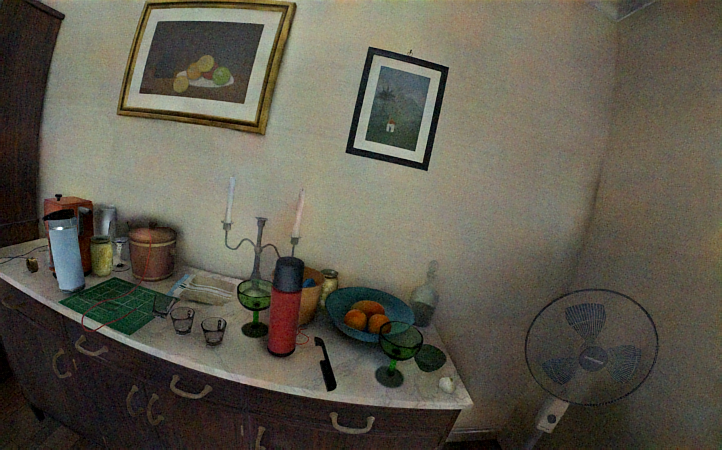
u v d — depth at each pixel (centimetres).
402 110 86.7
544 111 91.1
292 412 51.6
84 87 72.9
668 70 62.9
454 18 82.5
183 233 88.5
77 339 44.6
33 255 52.5
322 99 84.7
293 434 53.0
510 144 92.4
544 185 96.3
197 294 70.1
